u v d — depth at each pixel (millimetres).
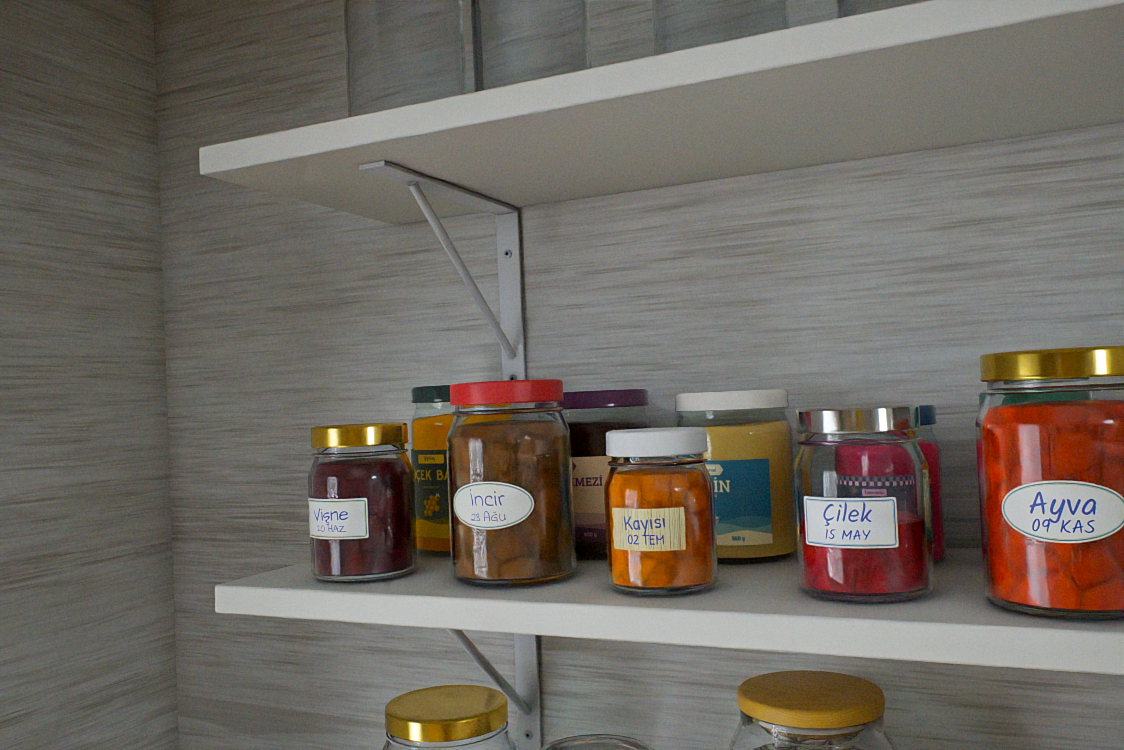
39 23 917
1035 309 681
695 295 786
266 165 669
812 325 746
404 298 905
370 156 658
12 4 892
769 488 666
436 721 694
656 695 799
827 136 658
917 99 583
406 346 904
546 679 842
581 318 829
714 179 774
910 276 716
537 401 626
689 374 788
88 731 927
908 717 716
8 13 888
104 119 978
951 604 519
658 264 799
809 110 595
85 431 940
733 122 614
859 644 495
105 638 949
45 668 889
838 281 738
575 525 712
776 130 637
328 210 943
